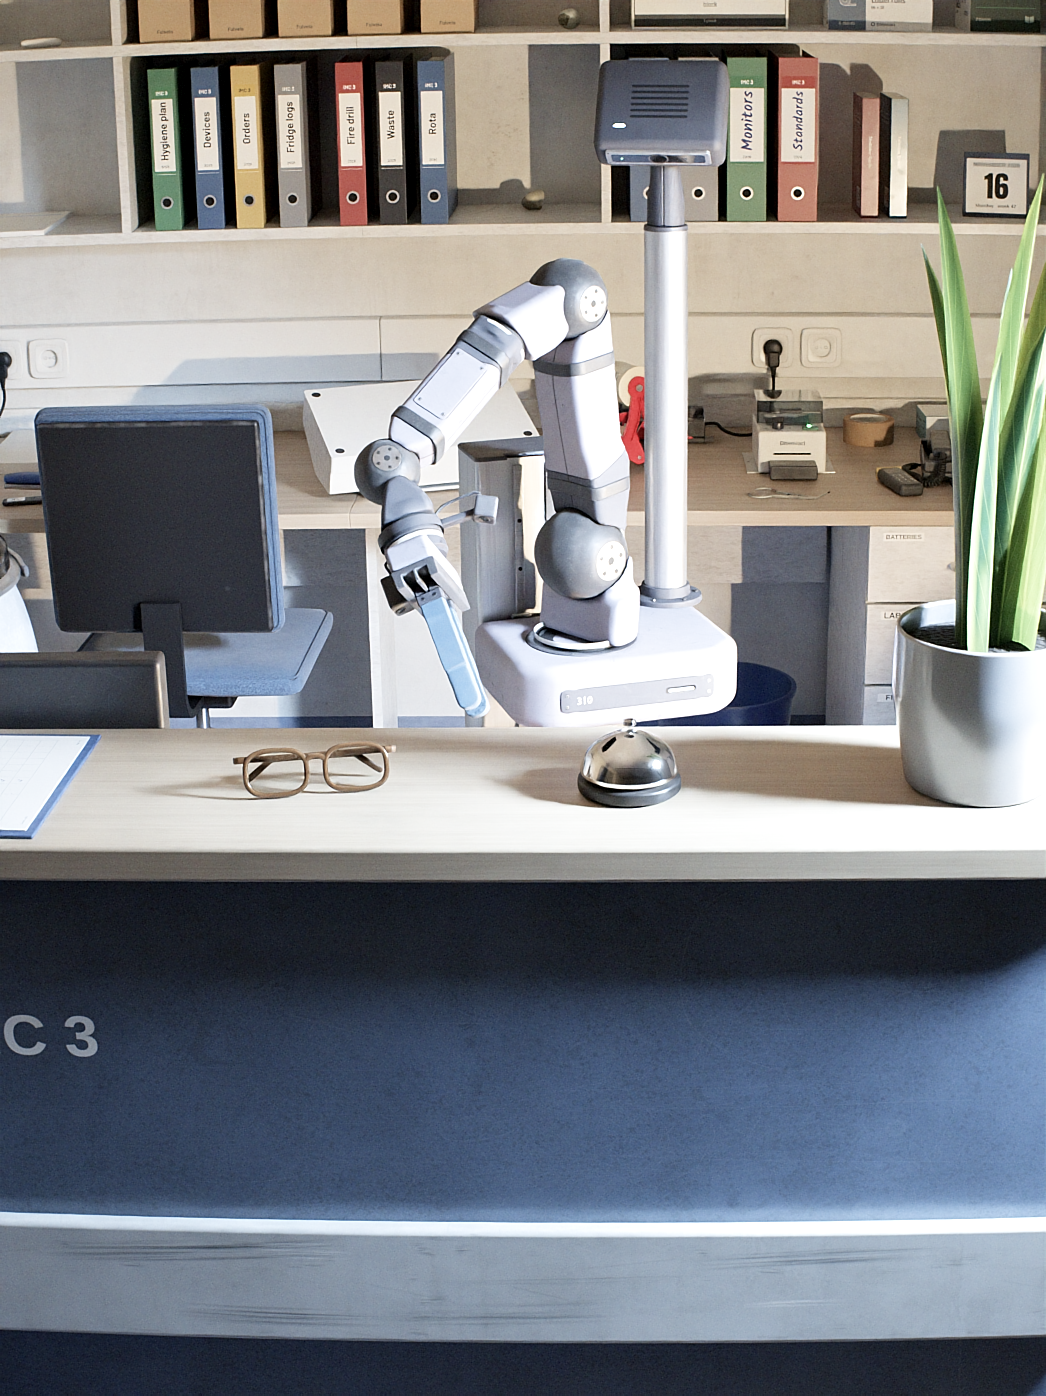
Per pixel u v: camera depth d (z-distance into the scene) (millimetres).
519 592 2680
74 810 1801
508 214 4330
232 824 1769
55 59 4119
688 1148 1836
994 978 1771
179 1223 1867
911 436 4518
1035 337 1735
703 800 1798
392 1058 1817
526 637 2608
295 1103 1836
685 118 2479
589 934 1771
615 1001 1791
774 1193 1849
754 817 1763
